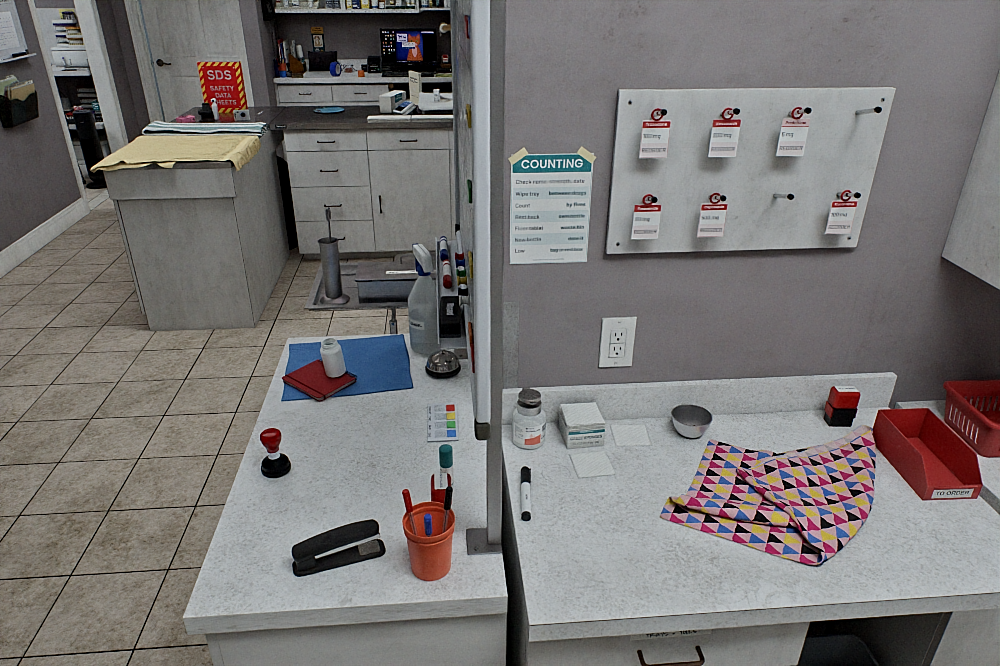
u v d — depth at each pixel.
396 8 6.076
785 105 1.259
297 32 6.346
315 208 4.594
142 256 3.681
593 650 1.127
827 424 1.523
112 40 6.236
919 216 1.398
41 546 2.450
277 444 1.336
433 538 1.076
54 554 2.417
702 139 1.274
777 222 1.361
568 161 1.284
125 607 2.221
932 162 1.349
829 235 1.383
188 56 6.609
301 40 6.378
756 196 1.333
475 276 0.877
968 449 1.330
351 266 2.234
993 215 1.303
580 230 1.347
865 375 1.549
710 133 1.270
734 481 1.350
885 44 1.240
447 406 1.567
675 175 1.300
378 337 1.860
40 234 4.973
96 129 6.701
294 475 1.362
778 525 1.236
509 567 1.381
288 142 4.389
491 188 0.915
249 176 3.830
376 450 1.433
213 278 3.770
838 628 1.877
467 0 0.969
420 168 4.535
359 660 1.156
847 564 1.167
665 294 1.428
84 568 2.362
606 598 1.102
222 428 3.075
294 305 4.179
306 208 4.589
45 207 5.076
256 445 1.445
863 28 1.225
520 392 1.418
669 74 1.231
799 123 1.248
